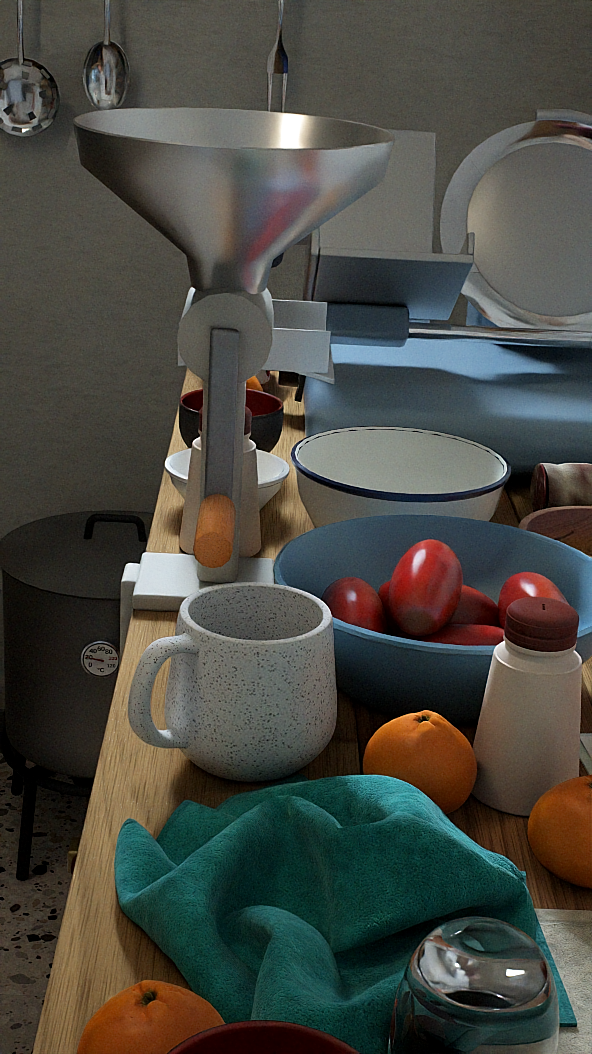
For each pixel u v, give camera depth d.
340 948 0.692
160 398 2.412
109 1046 0.583
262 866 0.729
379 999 0.625
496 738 0.829
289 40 2.225
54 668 2.151
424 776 0.803
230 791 0.841
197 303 0.965
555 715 0.817
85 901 0.739
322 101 2.255
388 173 1.467
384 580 1.049
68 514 2.370
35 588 2.114
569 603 1.006
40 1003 2.023
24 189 2.297
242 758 0.822
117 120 1.018
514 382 1.397
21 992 2.041
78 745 2.182
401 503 1.084
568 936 0.730
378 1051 0.617
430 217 1.462
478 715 0.913
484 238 1.460
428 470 1.227
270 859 0.732
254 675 0.810
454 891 0.694
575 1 2.208
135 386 2.405
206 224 0.924
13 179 2.292
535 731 0.818
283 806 0.746
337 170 0.903
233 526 0.970
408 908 0.690
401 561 0.962
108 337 2.377
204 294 0.973
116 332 2.375
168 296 2.356
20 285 2.348
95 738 2.175
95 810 0.816
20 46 2.172
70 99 2.252
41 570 2.149
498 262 1.457
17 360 2.389
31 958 2.109
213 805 0.827
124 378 2.401
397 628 0.988
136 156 0.892
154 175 0.892
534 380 1.407
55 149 2.277
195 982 0.663
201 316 0.968
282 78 2.208
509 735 0.823
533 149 1.476
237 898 0.721
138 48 2.227
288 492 1.297
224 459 0.990
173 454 1.260
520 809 0.830
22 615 2.160
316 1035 0.570
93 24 2.215
